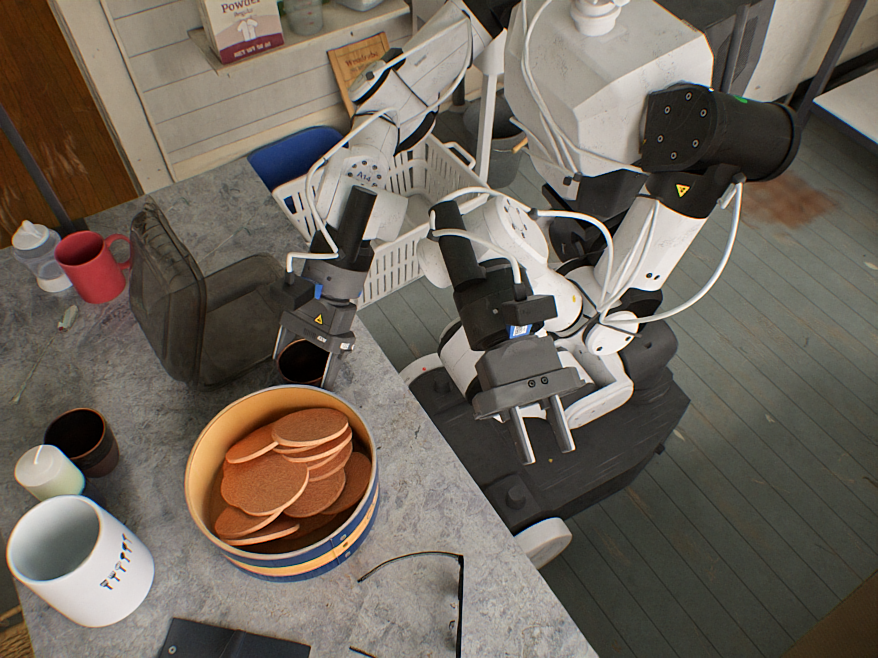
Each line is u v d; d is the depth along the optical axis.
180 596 0.928
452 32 1.070
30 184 2.581
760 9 0.905
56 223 2.461
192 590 0.933
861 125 2.371
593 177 1.005
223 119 2.345
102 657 0.885
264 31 1.968
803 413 1.988
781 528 1.793
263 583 0.937
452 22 1.066
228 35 1.919
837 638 1.283
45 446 0.899
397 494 1.009
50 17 3.246
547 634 0.896
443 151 2.280
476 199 2.136
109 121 2.141
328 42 2.355
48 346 1.153
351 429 1.033
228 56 1.961
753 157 0.824
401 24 2.459
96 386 1.122
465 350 1.381
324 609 0.917
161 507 1.001
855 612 1.303
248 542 0.869
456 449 1.719
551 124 0.952
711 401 2.014
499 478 1.673
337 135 2.492
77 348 1.166
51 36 3.153
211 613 0.915
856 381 2.048
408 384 1.850
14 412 1.095
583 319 0.952
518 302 0.690
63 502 0.846
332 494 0.937
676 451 1.923
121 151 2.271
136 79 2.067
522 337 0.760
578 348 1.773
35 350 1.164
